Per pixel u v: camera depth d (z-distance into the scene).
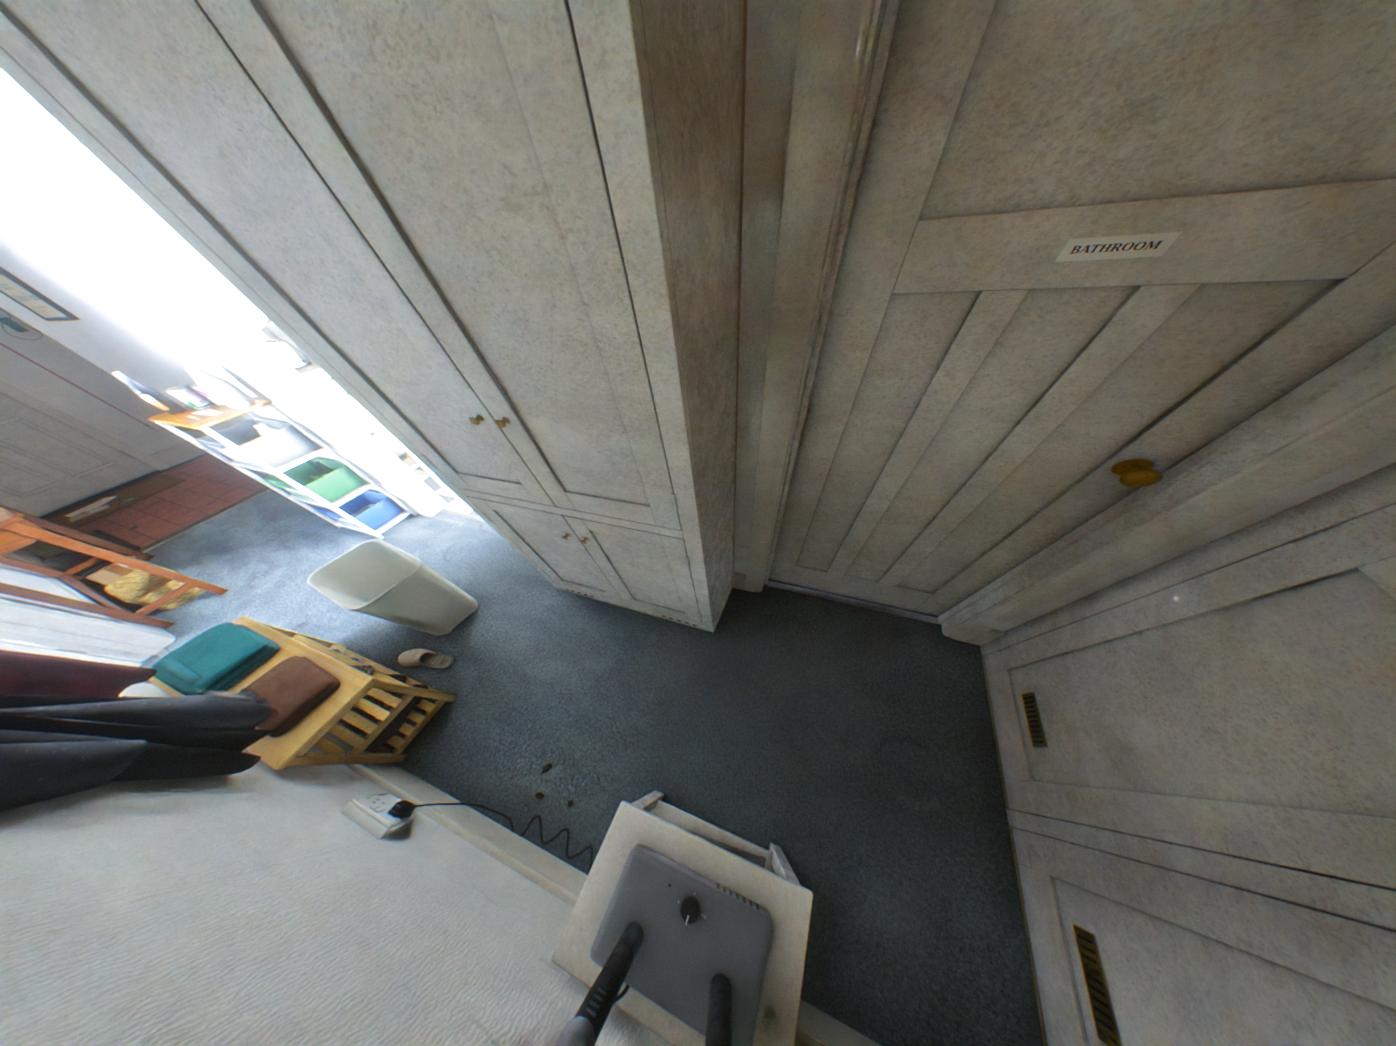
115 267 1.119
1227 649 0.636
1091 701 0.857
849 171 0.467
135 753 0.640
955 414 0.743
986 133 0.439
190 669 1.060
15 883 0.447
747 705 1.268
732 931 0.590
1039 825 0.885
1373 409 0.465
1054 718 0.943
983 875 0.911
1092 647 0.896
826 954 0.842
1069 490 0.794
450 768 1.210
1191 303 0.503
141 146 0.449
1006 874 0.909
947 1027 0.755
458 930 0.642
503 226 0.387
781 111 0.422
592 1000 0.418
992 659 1.250
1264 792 0.543
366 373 0.715
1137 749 0.730
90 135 0.452
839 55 0.370
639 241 0.350
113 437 2.964
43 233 1.107
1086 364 0.593
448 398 0.695
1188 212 0.434
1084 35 0.369
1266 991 0.488
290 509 2.525
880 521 1.094
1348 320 0.464
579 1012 0.401
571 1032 0.369
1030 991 0.778
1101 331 0.552
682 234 0.377
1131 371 0.588
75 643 1.489
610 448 0.661
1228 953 0.531
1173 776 0.658
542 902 0.815
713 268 0.473
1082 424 0.680
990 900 0.879
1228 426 0.600
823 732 1.183
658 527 0.851
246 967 0.453
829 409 0.818
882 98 0.436
